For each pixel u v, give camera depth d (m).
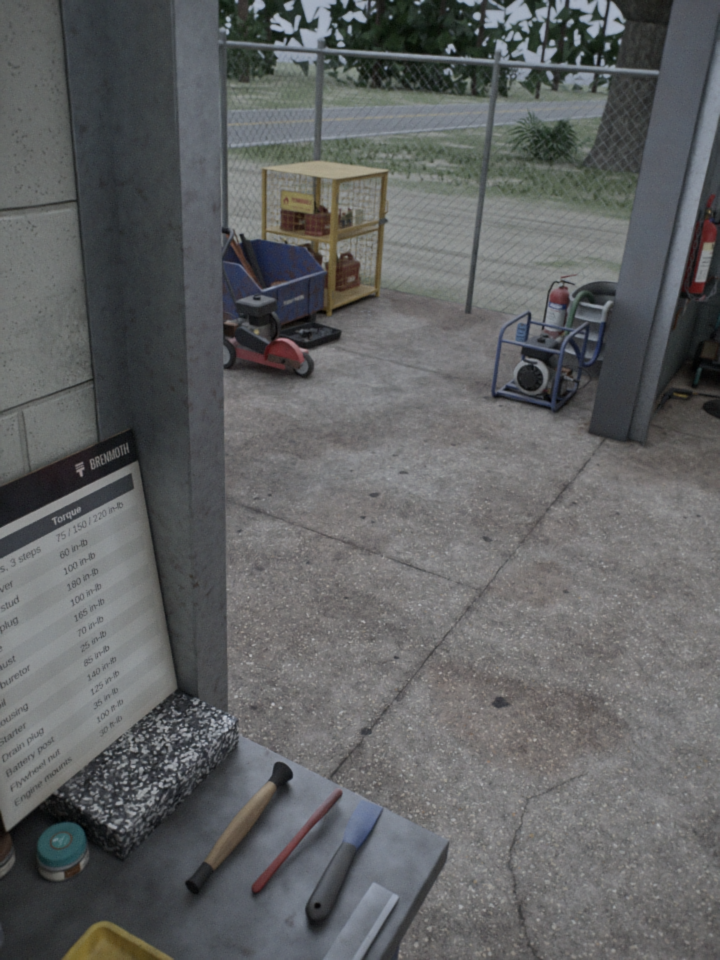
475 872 2.076
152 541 1.130
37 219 0.865
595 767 2.414
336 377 5.198
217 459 1.086
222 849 1.013
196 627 1.150
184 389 0.998
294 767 1.163
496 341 6.084
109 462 1.040
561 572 3.340
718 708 2.673
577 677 2.767
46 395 0.938
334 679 2.685
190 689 1.207
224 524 1.142
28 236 0.861
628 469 4.250
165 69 0.850
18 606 0.951
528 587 3.229
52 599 0.992
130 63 0.869
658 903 2.029
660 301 4.262
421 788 2.305
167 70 0.849
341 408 4.747
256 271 6.300
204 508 1.090
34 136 0.835
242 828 1.041
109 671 1.092
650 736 2.540
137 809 1.022
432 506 3.769
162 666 1.182
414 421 4.642
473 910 1.982
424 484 3.960
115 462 1.049
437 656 2.821
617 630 3.014
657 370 4.394
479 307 6.670
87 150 0.890
